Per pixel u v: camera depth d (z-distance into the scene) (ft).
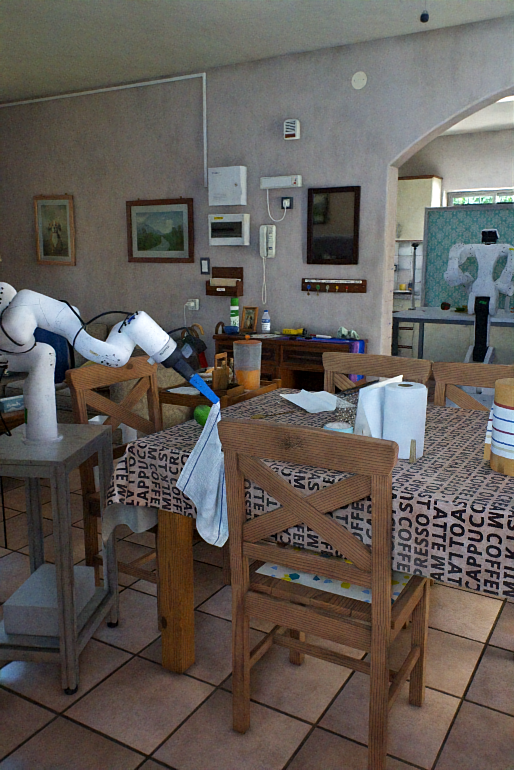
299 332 14.601
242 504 5.775
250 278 15.254
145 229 16.520
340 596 5.779
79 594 7.334
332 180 13.862
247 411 7.939
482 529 4.959
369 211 13.569
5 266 19.356
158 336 5.695
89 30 12.451
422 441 6.149
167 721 6.402
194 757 5.954
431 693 6.807
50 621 6.901
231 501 5.750
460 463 5.984
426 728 6.316
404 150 13.023
